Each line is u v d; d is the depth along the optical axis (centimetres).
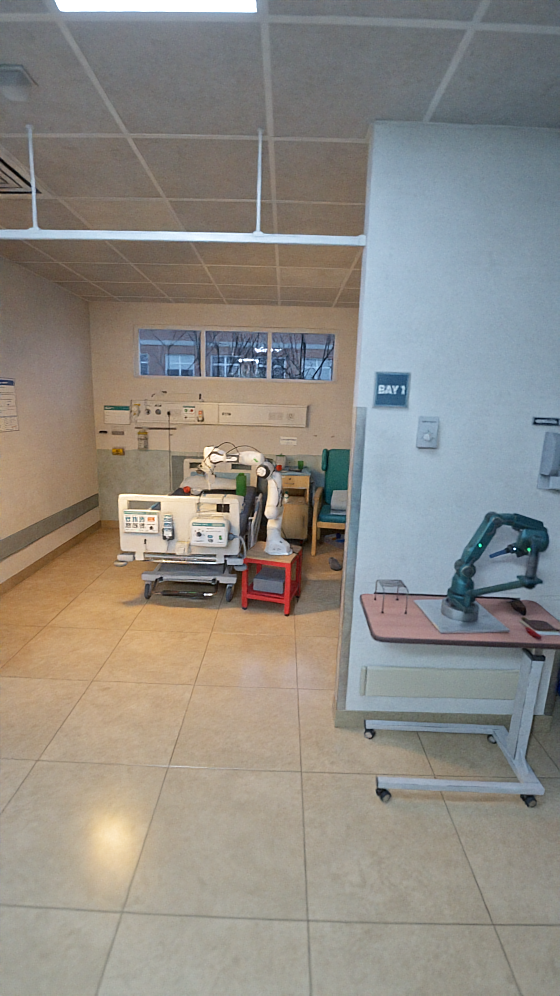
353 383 521.0
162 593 344.8
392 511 202.2
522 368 188.2
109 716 228.3
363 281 186.4
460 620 178.8
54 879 148.3
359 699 223.1
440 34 126.3
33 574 407.6
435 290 182.1
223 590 387.0
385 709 224.1
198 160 200.6
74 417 481.9
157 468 545.5
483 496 200.2
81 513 501.5
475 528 203.4
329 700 246.7
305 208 248.1
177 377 528.0
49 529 432.4
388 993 121.0
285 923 137.9
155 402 521.3
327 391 523.4
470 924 138.6
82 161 203.1
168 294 462.8
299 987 121.9
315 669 275.5
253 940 133.1
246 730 221.9
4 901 140.6
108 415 531.4
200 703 240.9
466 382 189.7
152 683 256.8
